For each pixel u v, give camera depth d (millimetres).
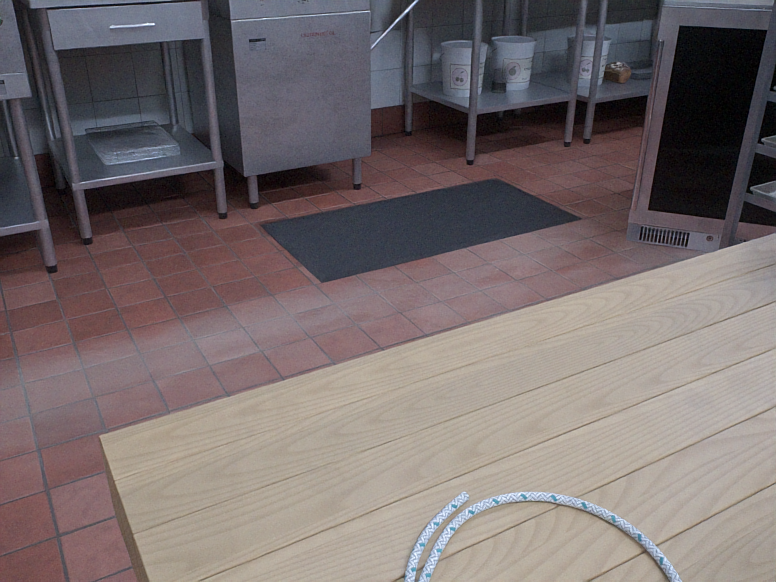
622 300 573
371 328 2314
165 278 2623
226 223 3070
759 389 468
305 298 2490
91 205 3253
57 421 1899
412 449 416
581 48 3795
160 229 3014
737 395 462
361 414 445
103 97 3419
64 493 1668
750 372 485
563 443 421
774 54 1706
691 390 467
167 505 378
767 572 340
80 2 2509
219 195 3057
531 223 3055
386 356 502
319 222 3063
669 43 2562
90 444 1819
